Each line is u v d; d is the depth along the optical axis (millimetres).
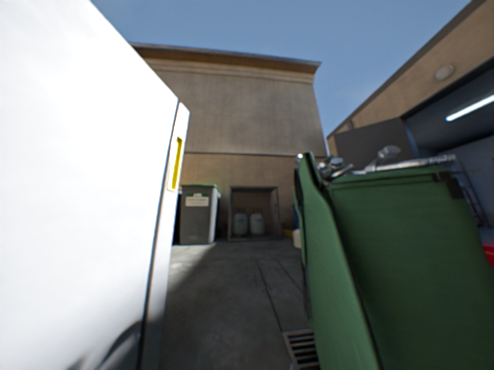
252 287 595
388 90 1757
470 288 95
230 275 722
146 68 266
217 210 1928
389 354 104
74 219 157
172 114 332
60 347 137
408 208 122
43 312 129
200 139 2824
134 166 234
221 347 313
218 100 3151
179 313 428
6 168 116
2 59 117
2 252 111
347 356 128
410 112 1549
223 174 2441
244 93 3293
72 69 162
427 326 98
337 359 155
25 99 128
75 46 166
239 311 440
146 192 253
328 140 3070
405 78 1562
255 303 481
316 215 174
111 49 206
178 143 359
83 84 172
